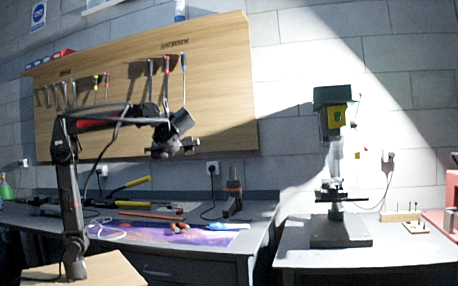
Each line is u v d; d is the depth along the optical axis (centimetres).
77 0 181.0
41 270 72.2
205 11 152.1
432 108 120.7
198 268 92.2
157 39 157.3
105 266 77.3
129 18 167.7
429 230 93.6
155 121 68.4
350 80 132.3
